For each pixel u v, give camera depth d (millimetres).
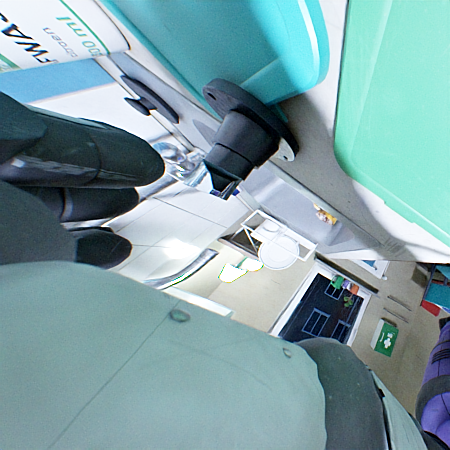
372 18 54
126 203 69
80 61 206
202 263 302
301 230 607
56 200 53
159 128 319
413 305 2422
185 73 133
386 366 1970
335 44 75
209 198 567
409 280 2500
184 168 308
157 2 91
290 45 75
